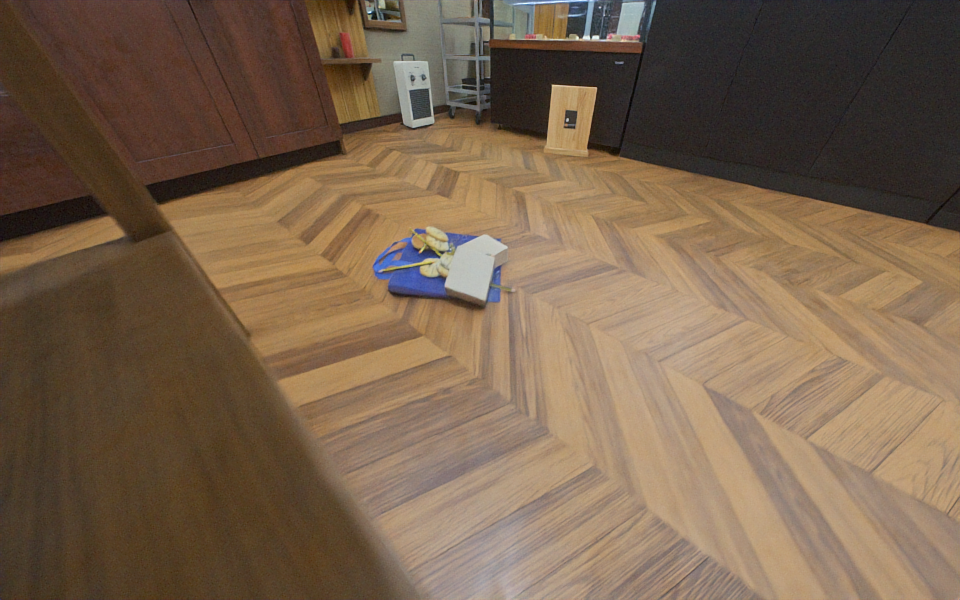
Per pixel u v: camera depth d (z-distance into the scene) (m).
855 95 1.144
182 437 0.234
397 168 1.529
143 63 0.985
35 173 0.892
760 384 0.580
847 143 1.211
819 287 0.831
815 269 0.901
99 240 0.926
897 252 0.996
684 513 0.414
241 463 0.221
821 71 1.169
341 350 0.618
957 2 0.933
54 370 0.278
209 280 0.547
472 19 2.041
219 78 1.147
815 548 0.387
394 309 0.718
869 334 0.693
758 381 0.585
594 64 1.661
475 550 0.378
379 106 2.240
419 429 0.496
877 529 0.404
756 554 0.381
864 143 1.183
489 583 0.355
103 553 0.180
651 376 0.588
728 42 1.295
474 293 0.696
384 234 0.998
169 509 0.198
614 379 0.581
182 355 0.295
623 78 1.605
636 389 0.565
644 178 1.509
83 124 0.382
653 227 1.089
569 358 0.618
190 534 0.189
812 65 1.177
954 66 0.985
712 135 1.475
